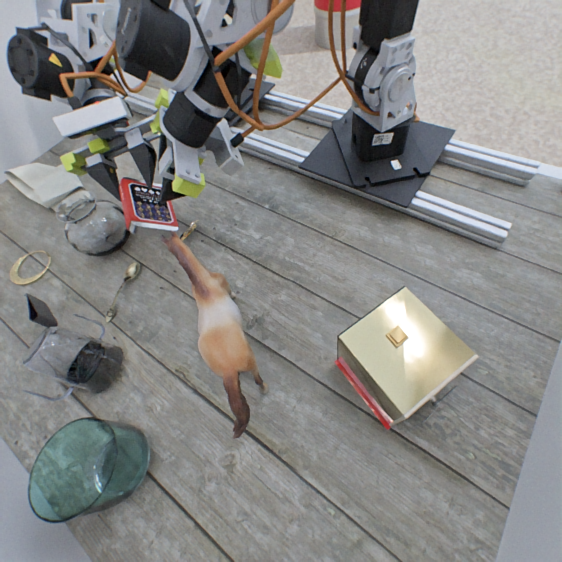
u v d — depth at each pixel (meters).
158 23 0.264
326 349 0.430
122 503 0.372
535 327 0.407
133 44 0.263
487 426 0.360
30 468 0.406
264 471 0.368
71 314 0.516
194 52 0.283
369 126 0.493
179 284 0.516
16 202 0.680
